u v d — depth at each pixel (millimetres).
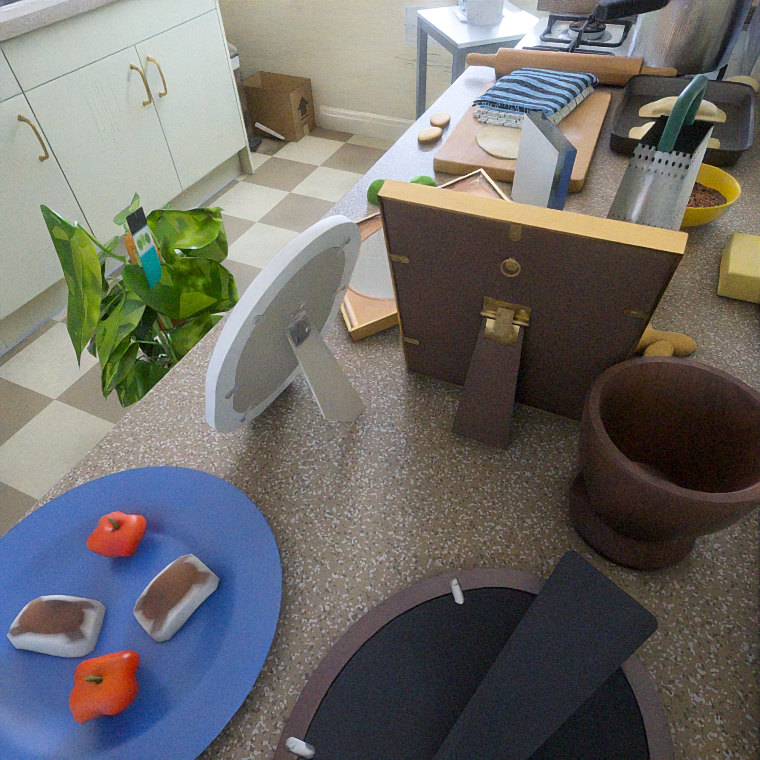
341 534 492
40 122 1824
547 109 964
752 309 677
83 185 2025
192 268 838
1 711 396
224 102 2549
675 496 354
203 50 2352
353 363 637
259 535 471
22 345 2036
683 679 407
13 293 1907
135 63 2077
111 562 475
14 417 1801
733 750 378
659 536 408
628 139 931
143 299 772
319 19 2844
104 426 1763
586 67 1144
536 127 755
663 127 622
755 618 434
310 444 560
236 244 2447
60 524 488
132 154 2177
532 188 795
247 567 454
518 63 1182
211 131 2527
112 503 501
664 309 683
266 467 543
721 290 689
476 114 1030
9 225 1829
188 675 411
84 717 373
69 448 1708
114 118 2062
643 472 365
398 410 587
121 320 775
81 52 1882
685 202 641
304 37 2941
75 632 420
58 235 717
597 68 1138
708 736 383
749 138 908
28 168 1831
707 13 1122
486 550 477
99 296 740
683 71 1199
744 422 414
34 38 1738
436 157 932
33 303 2055
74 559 478
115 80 2022
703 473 448
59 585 463
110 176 2116
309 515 506
